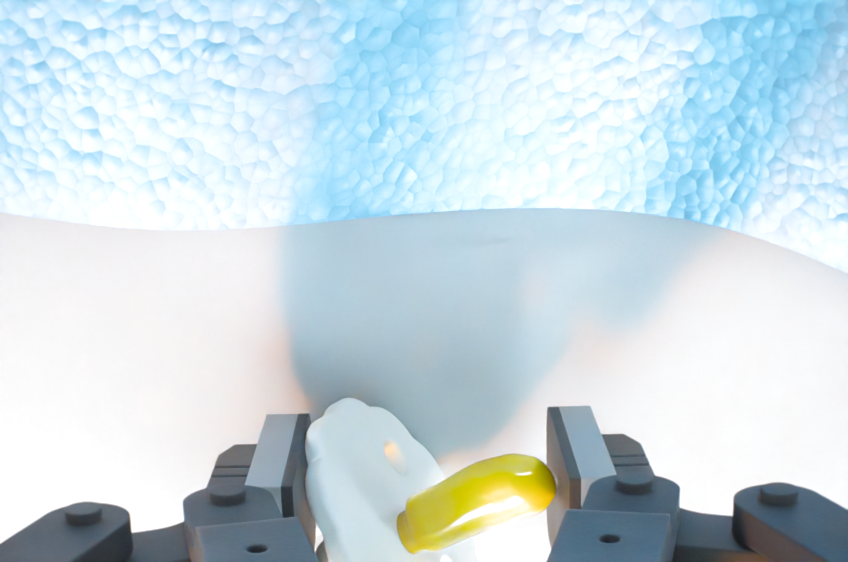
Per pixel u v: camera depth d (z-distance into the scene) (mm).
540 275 236
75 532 184
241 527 171
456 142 214
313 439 222
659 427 255
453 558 239
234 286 230
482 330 240
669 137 219
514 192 220
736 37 212
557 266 235
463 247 232
